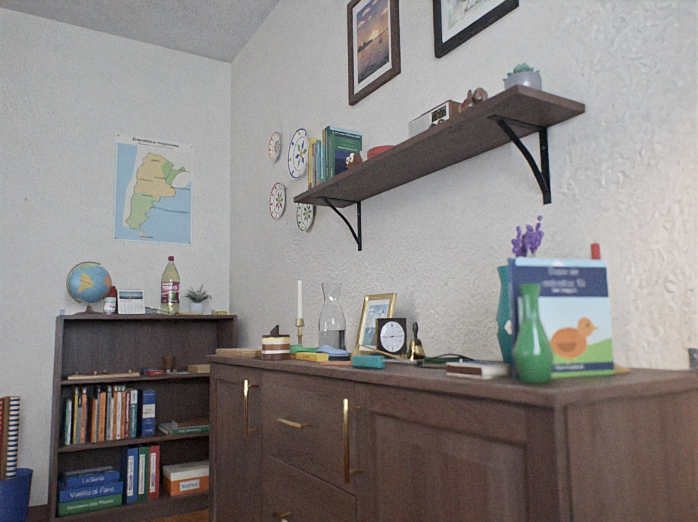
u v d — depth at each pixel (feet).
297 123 8.512
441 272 5.422
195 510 9.140
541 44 4.481
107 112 10.122
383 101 6.457
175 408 10.041
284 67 9.054
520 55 4.669
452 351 5.233
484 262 4.923
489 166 4.923
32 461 8.923
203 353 10.414
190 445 10.105
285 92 8.971
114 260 9.903
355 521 3.784
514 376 2.909
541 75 4.466
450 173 5.374
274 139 9.210
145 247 10.207
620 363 3.767
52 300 9.325
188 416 10.144
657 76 3.636
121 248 9.987
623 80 3.844
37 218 9.344
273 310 8.988
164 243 10.387
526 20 4.629
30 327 9.115
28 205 9.296
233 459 5.946
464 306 5.119
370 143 6.661
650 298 3.608
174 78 10.847
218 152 11.150
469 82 5.199
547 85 4.409
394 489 3.421
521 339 2.735
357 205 6.838
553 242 4.290
